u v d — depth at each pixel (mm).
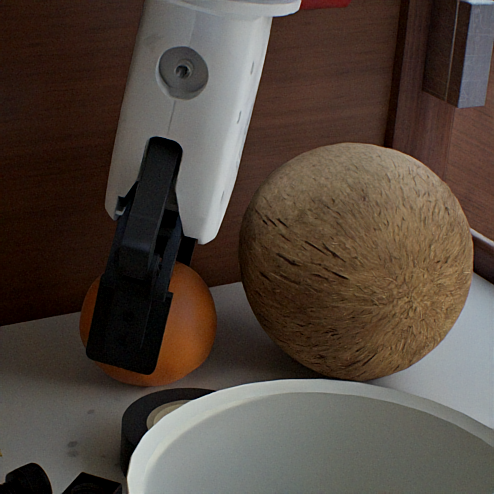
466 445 428
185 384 624
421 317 589
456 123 2067
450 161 2097
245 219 629
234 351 656
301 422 448
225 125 524
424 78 755
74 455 565
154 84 521
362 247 574
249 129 729
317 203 582
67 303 719
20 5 633
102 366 609
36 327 667
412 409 438
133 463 397
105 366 607
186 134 526
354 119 761
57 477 549
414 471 444
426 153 782
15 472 519
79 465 558
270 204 602
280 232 590
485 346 676
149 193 526
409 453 443
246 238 616
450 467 434
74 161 684
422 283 583
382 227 574
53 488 542
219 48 511
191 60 523
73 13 648
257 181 746
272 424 446
